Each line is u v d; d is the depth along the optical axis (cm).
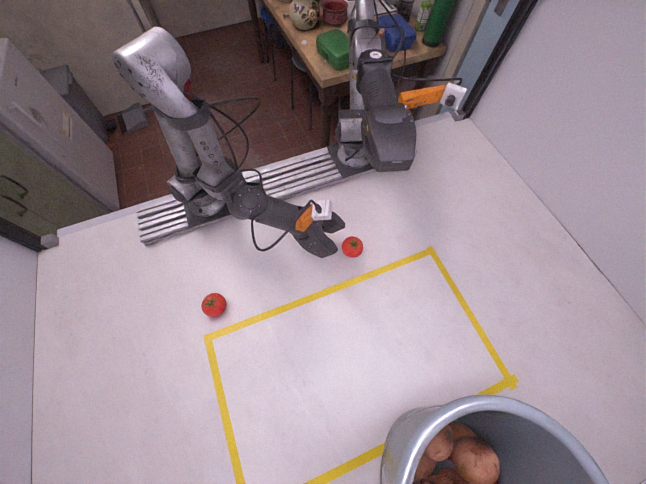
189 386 61.7
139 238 74.2
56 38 171.8
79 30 173.3
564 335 66.3
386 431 58.1
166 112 37.7
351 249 71.2
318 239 62.0
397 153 46.6
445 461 55.4
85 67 191.0
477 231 78.5
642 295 65.9
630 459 55.5
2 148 106.8
